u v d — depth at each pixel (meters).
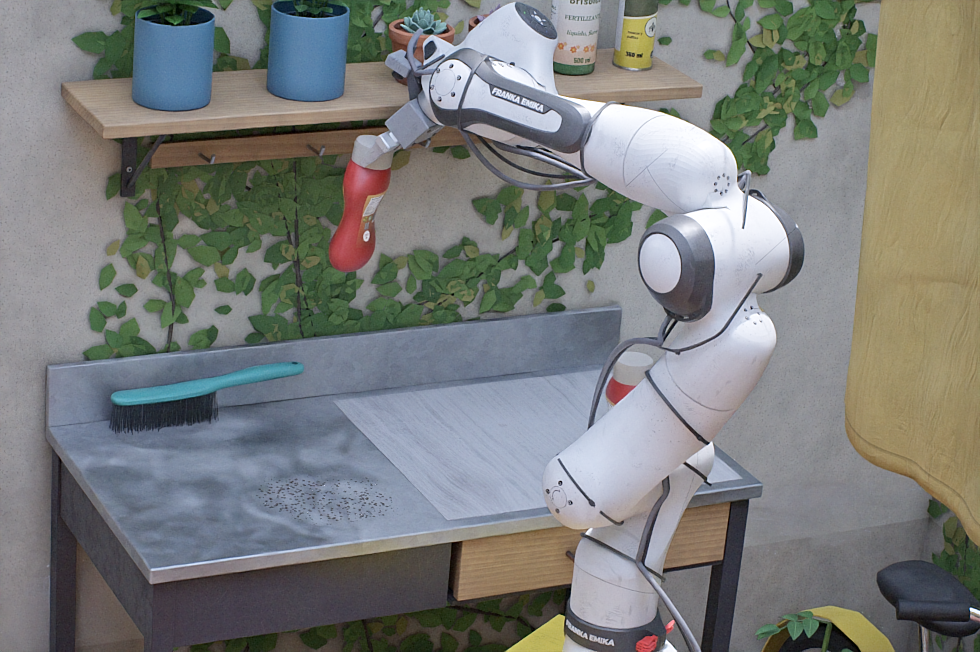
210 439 3.719
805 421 4.328
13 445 3.717
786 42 4.027
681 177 3.103
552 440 3.808
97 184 3.622
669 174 3.112
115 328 3.718
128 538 3.424
